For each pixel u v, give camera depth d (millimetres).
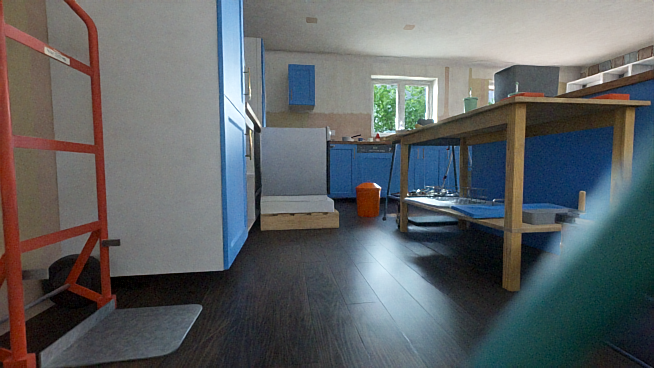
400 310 1031
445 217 2789
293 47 4474
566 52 4737
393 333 887
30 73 1006
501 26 3854
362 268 1468
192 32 1150
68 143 870
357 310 1032
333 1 3257
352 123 4909
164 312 1014
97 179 1010
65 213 1119
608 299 66
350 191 4345
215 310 1038
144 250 1169
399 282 1285
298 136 2443
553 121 1572
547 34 4096
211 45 1163
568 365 76
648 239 61
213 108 1178
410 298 1126
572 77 5490
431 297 1135
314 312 1019
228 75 1322
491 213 1391
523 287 1228
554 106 1212
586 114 1398
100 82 1112
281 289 1216
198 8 1148
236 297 1142
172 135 1161
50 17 1075
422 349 809
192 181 1182
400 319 970
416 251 1767
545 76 2203
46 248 1061
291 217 2424
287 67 4696
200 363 755
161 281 1311
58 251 1116
